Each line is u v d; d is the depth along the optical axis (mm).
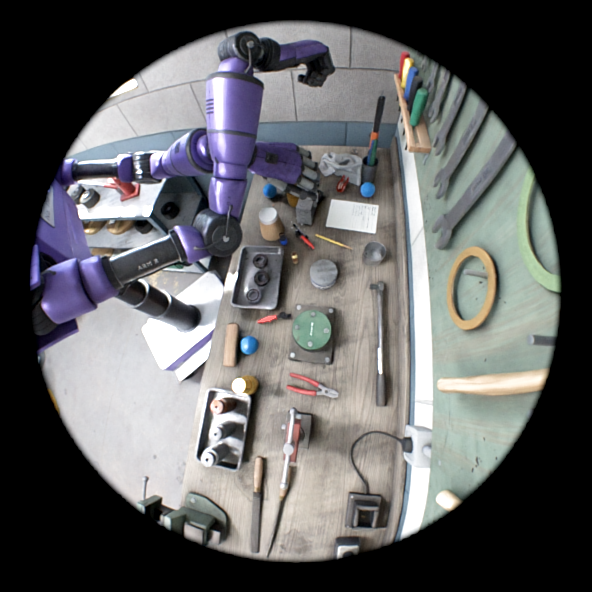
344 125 1094
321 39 744
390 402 724
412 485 538
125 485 1445
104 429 1616
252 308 890
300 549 588
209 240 608
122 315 1960
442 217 434
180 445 1538
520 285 249
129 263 530
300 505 643
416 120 563
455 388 304
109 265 505
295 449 540
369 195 985
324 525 613
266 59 495
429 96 540
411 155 828
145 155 833
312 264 929
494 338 291
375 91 915
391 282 867
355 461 674
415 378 649
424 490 468
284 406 755
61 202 667
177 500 1399
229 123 499
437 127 506
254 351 793
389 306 836
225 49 443
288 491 662
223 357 834
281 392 772
